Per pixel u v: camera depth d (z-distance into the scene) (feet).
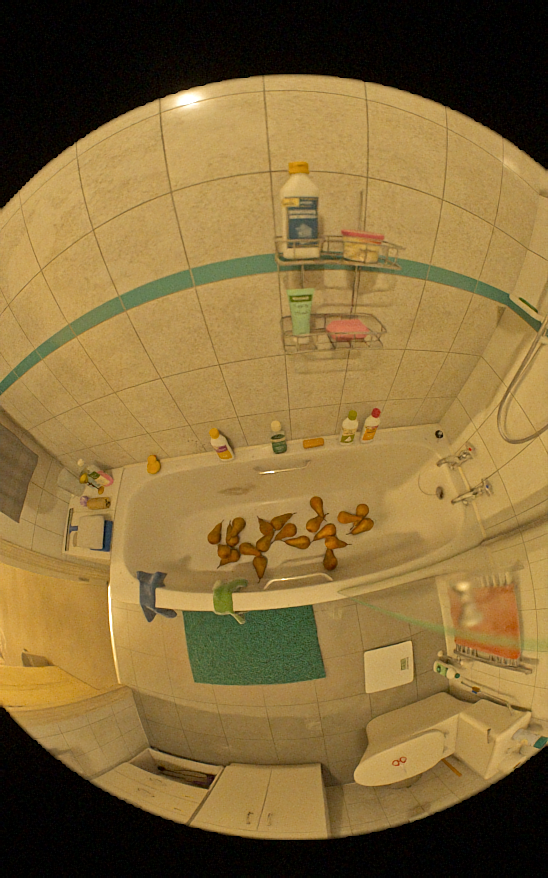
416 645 3.023
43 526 2.159
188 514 4.086
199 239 1.006
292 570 3.637
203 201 0.755
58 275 0.727
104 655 2.723
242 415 2.735
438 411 3.142
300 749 1.890
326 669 2.974
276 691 2.747
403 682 2.579
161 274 1.155
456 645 2.384
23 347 1.015
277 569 3.660
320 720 2.335
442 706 1.753
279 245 1.159
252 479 3.717
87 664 2.434
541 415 1.414
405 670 2.720
